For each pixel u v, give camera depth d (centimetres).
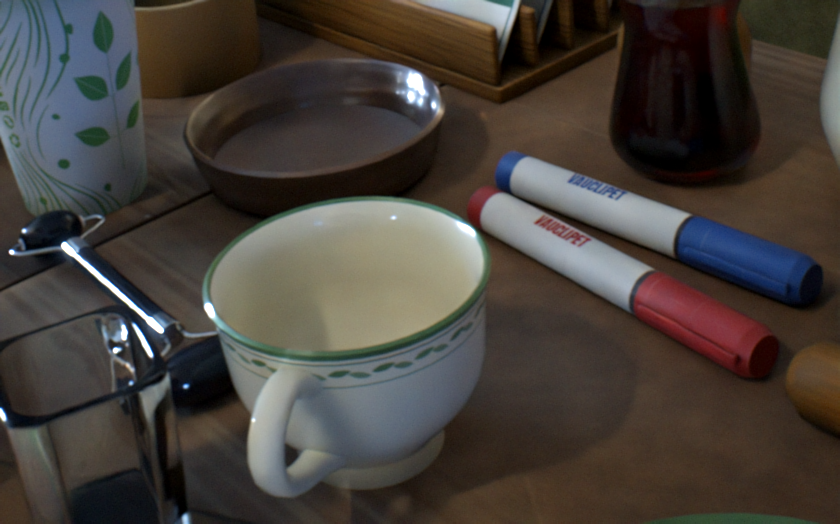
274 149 61.7
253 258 43.9
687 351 45.6
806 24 75.3
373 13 69.6
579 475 40.8
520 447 42.3
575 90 64.7
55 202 58.5
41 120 56.5
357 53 71.8
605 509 39.4
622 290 47.2
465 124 62.8
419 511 40.3
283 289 44.9
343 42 72.5
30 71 55.5
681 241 49.4
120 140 58.3
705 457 40.9
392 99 63.3
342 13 71.7
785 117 59.8
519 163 55.5
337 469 39.8
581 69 66.7
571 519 39.2
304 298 45.4
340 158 60.1
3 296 53.9
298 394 37.2
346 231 45.1
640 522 38.8
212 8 68.3
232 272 43.0
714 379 44.2
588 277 48.5
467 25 64.1
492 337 47.6
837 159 52.2
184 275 53.8
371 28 70.1
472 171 58.7
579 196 53.0
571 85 65.2
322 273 45.4
